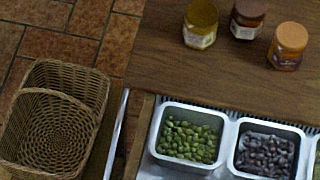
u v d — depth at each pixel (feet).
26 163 7.257
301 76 4.778
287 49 4.586
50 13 10.268
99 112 7.595
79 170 6.717
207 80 4.722
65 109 7.602
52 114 7.563
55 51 9.937
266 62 4.821
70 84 7.528
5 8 10.272
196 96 4.655
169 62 4.780
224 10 5.029
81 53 9.943
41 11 10.278
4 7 10.280
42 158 7.295
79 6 10.360
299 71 4.798
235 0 4.736
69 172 7.231
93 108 7.627
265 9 4.711
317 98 4.695
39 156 7.305
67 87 7.565
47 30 10.120
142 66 4.752
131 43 10.073
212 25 4.659
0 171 7.219
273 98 4.678
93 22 10.227
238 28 4.776
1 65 9.772
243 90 4.697
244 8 4.707
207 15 4.662
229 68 4.780
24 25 10.143
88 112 6.772
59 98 7.668
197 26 4.641
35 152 7.326
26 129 7.443
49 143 7.387
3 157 6.983
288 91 4.712
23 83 7.168
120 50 10.002
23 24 10.151
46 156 7.309
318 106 4.664
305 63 4.834
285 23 4.658
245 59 4.825
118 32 10.158
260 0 4.749
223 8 5.038
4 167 6.878
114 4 10.416
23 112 7.330
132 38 10.118
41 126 7.483
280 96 4.688
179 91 4.667
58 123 7.512
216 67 4.779
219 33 4.925
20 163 7.254
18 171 6.807
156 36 4.884
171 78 4.716
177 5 5.030
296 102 4.671
